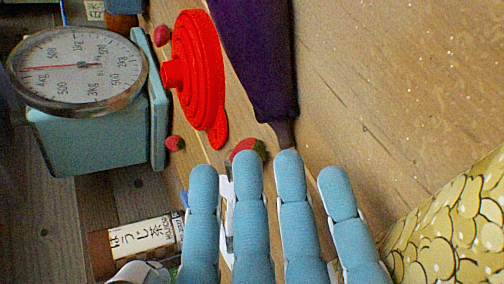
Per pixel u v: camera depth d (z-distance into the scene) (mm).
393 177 143
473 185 97
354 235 121
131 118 505
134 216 667
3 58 873
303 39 183
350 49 153
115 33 536
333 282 195
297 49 190
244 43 177
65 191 671
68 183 684
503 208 81
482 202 87
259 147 243
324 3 163
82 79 477
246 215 147
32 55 484
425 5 117
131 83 494
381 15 134
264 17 171
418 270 107
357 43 148
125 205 678
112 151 548
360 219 125
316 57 176
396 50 130
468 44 106
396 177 141
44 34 505
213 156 370
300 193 143
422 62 121
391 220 148
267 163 251
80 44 519
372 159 152
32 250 588
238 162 153
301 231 135
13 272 560
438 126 120
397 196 143
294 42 191
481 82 104
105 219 648
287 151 147
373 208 157
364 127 153
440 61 115
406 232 123
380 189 151
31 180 672
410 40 124
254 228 144
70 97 454
